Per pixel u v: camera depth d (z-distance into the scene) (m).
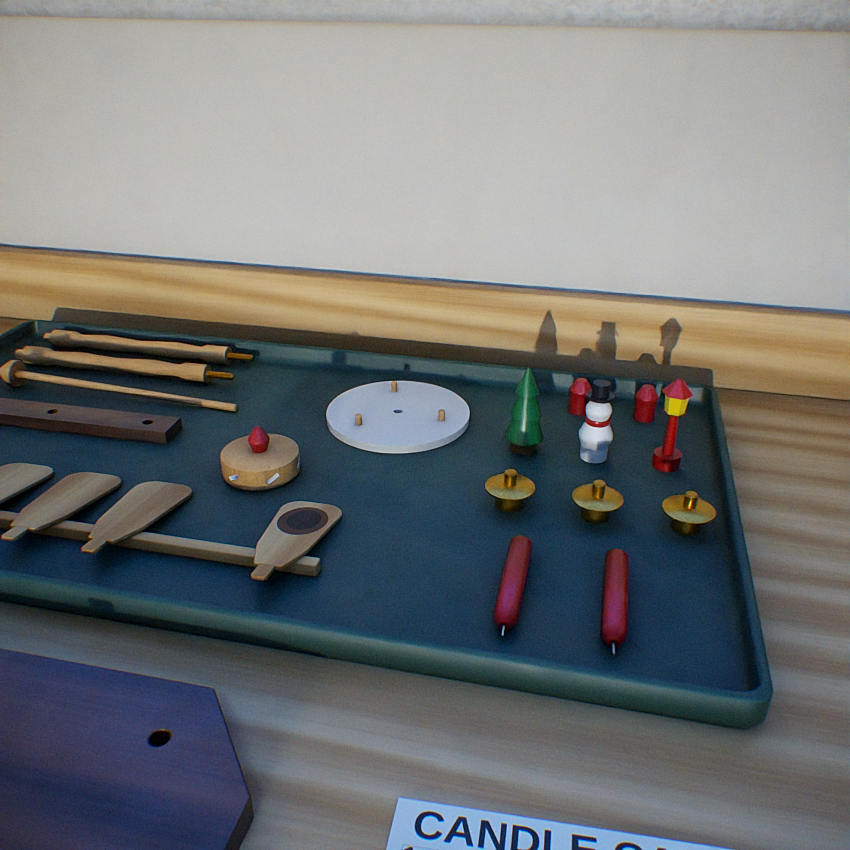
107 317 0.806
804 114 0.618
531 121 0.663
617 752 0.367
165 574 0.465
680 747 0.369
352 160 0.710
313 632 0.406
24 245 0.822
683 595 0.453
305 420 0.631
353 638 0.402
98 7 0.691
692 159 0.650
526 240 0.708
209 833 0.314
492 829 0.332
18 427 0.617
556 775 0.356
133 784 0.333
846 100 0.608
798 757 0.365
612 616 0.418
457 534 0.501
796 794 0.348
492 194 0.697
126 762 0.343
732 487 0.522
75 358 0.701
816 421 0.650
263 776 0.354
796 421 0.650
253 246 0.767
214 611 0.416
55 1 0.696
